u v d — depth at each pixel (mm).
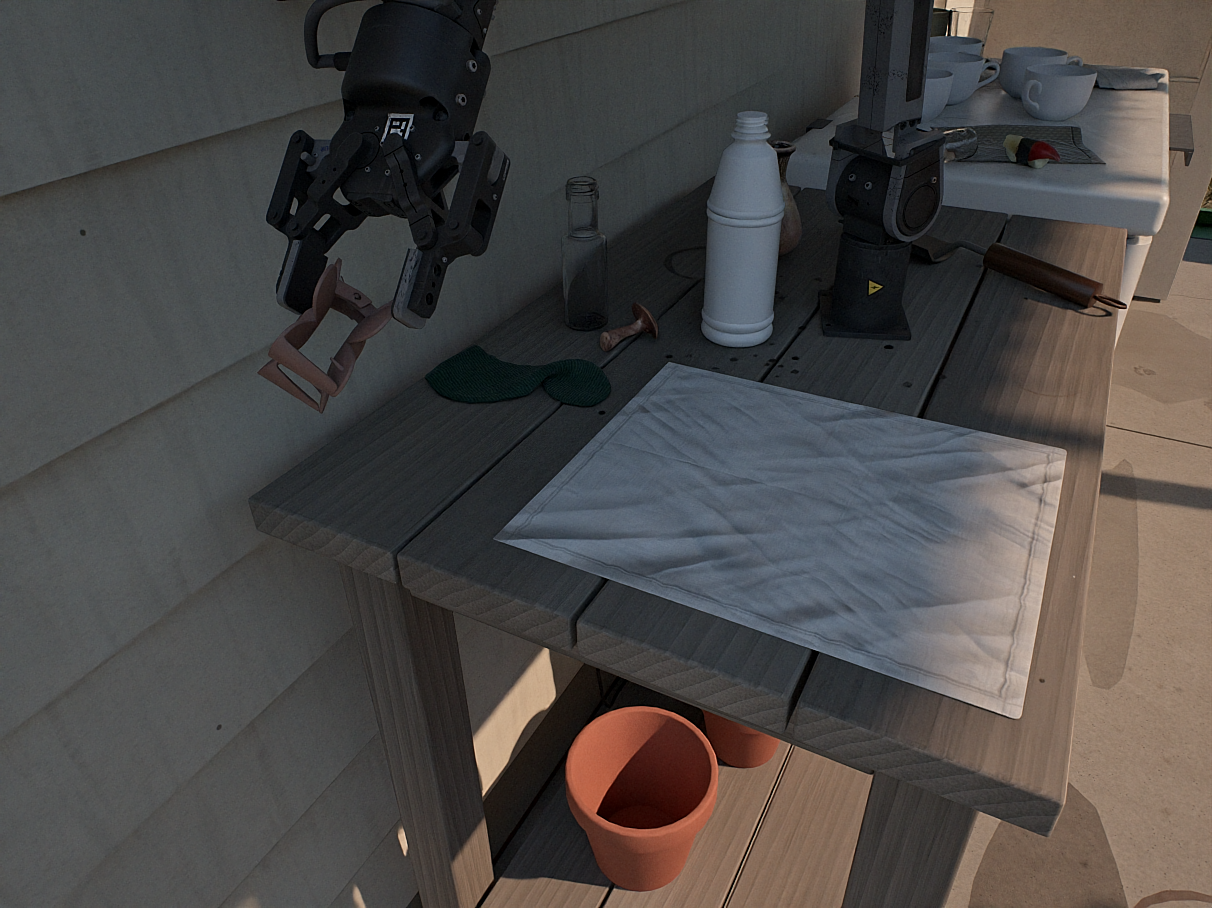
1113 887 1216
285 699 777
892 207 735
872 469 637
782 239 942
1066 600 522
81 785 603
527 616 534
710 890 943
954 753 434
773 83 1516
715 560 555
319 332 703
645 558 558
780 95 1559
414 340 807
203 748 692
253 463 669
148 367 565
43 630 547
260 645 725
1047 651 489
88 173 508
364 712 880
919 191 738
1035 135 1265
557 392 732
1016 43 2648
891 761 449
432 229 453
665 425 692
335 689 834
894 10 667
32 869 583
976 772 426
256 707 734
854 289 801
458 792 838
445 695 769
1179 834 1280
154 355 567
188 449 616
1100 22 2533
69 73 479
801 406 713
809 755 1085
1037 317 850
